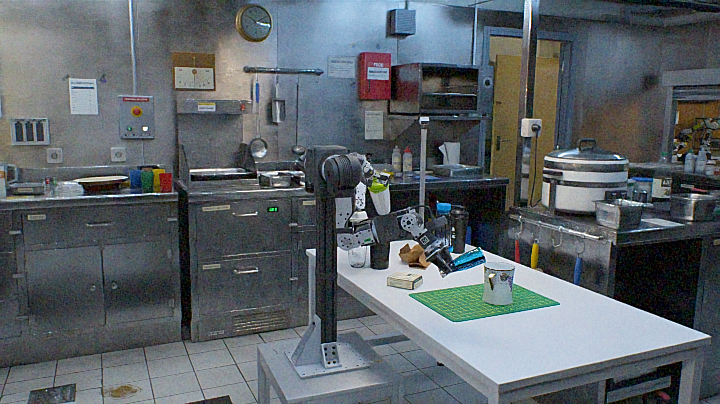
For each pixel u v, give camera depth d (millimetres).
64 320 3046
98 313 3112
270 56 3867
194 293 3262
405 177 3987
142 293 3192
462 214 2634
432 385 2875
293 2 3877
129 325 3188
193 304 3269
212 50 3705
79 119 3446
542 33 4771
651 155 5531
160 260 3206
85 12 3376
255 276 3398
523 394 1461
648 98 5402
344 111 4147
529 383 1450
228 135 3714
